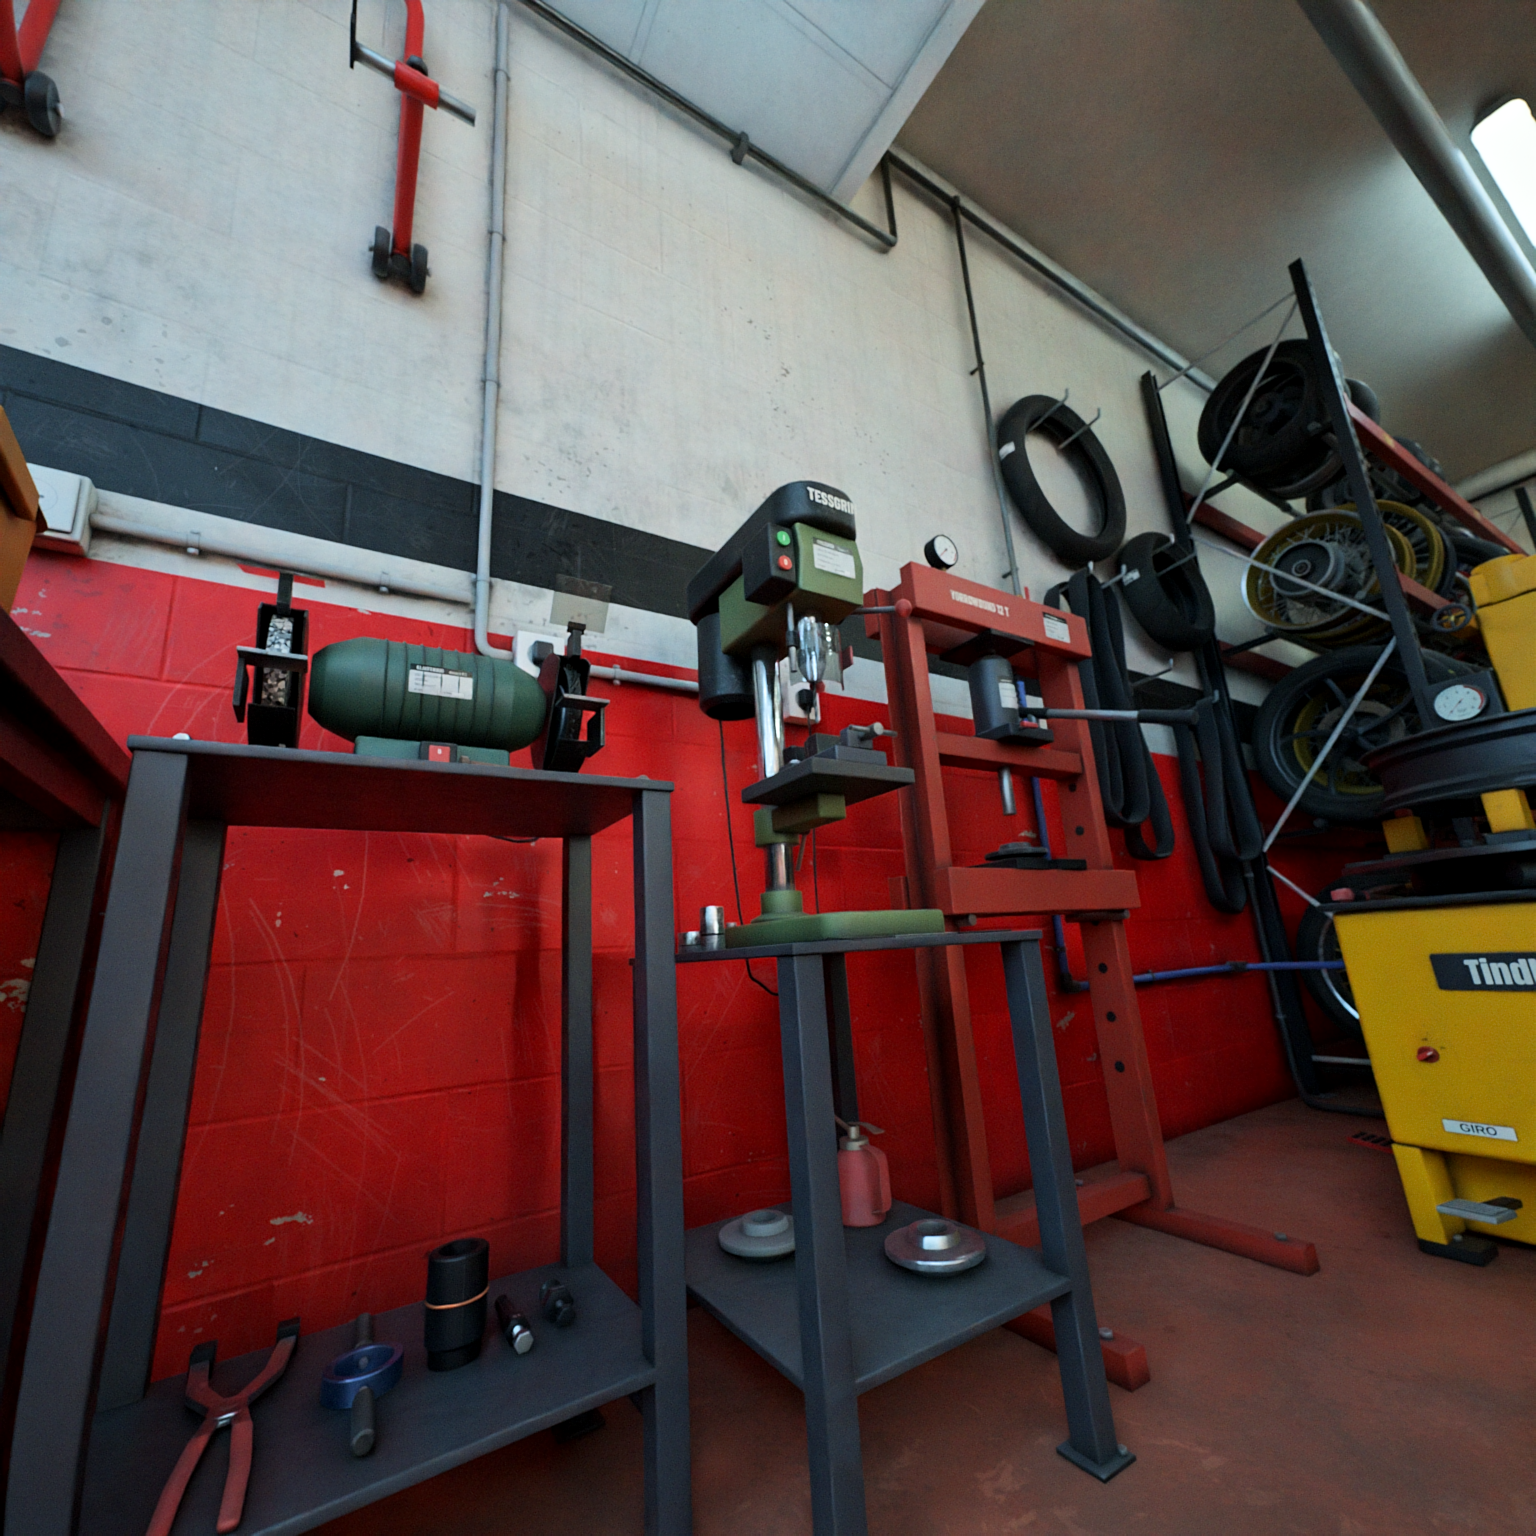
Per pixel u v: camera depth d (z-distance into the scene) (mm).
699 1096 1274
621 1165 1174
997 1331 1054
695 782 1426
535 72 1647
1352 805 2405
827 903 1530
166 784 592
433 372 1332
